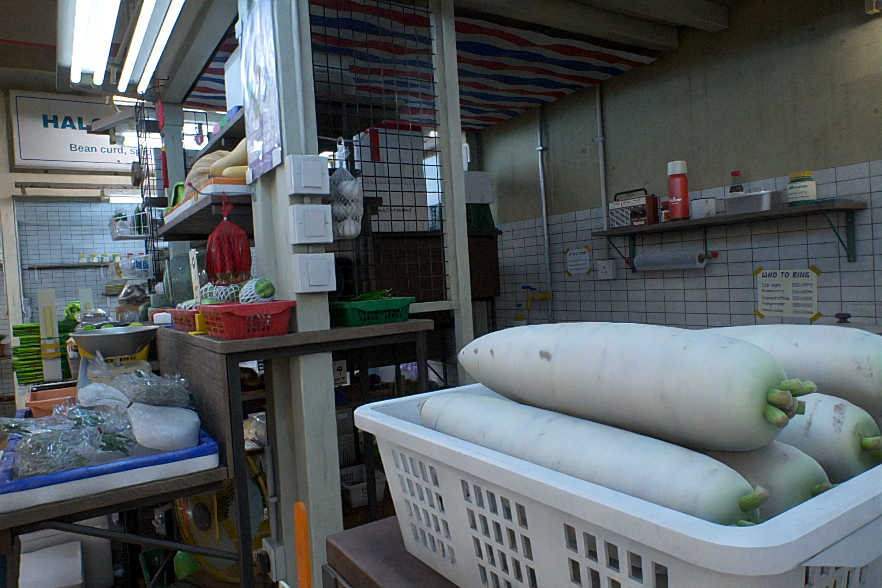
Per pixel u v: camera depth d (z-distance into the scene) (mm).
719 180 2382
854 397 403
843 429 363
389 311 1511
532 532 356
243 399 3288
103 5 1764
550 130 3153
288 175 1357
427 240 3149
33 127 4892
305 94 1401
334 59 2164
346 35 2075
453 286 1781
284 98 1375
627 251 2785
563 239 3127
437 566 470
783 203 2181
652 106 2619
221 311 1266
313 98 1412
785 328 450
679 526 251
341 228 1440
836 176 2030
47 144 4941
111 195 4856
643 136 2669
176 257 2164
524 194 3358
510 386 440
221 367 1258
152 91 2701
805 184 1988
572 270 3086
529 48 2351
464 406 445
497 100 2962
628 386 348
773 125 2193
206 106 2789
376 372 5271
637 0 2033
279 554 1579
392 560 496
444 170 1768
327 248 2093
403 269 3072
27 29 3170
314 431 1406
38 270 6350
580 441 345
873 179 1940
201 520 1769
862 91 1949
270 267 1576
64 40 2010
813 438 369
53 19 3075
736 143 2314
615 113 2790
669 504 288
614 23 2292
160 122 2492
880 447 352
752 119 2256
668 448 317
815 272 2105
